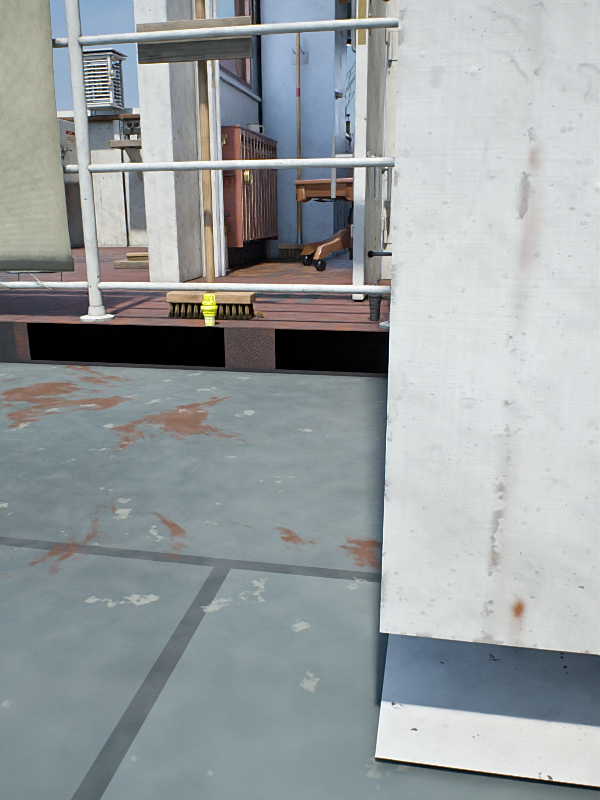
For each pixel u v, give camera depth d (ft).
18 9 5.828
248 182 11.655
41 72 5.912
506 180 1.349
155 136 9.187
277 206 14.183
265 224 13.285
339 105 14.581
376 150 8.470
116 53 18.338
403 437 1.538
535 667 2.147
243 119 13.067
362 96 7.071
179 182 9.498
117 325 6.364
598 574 1.538
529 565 1.564
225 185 11.523
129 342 6.388
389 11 9.121
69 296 8.403
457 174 1.364
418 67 1.323
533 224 1.362
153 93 9.033
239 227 11.675
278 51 13.778
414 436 1.533
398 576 1.637
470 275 1.413
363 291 5.993
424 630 1.664
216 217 10.372
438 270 1.423
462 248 1.401
